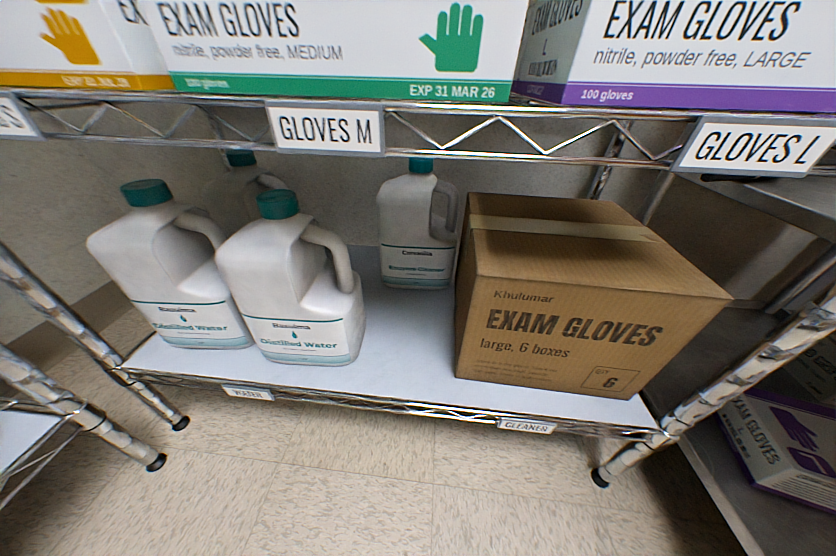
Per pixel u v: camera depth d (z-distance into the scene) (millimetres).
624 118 161
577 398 408
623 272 307
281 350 418
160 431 562
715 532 454
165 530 442
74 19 176
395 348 476
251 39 169
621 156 582
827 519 346
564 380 394
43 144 640
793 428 370
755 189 355
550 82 188
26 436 351
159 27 171
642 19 145
